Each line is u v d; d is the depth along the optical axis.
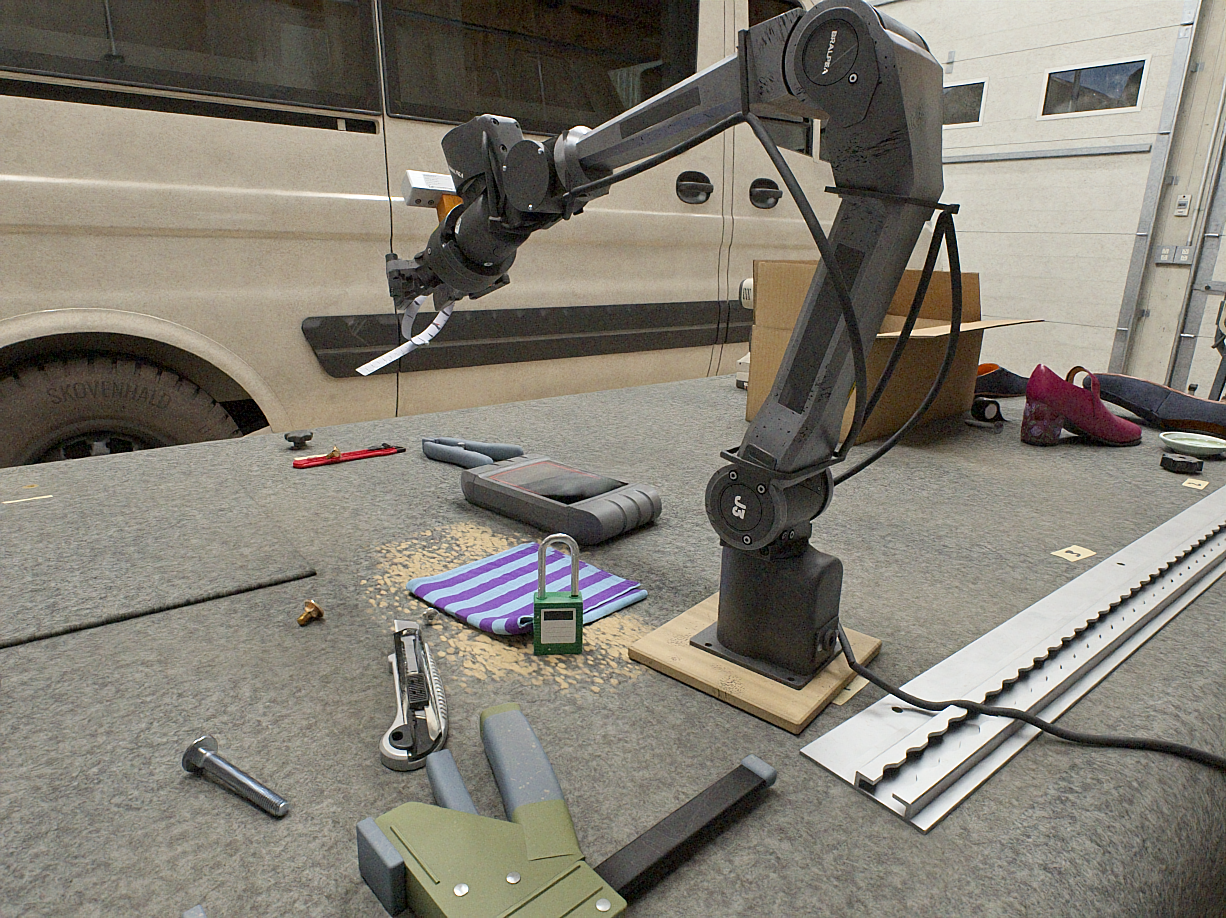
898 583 0.733
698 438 1.243
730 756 0.481
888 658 0.599
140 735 0.484
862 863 0.401
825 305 0.479
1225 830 0.492
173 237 2.010
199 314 2.083
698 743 0.492
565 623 0.583
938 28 5.754
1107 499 0.998
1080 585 0.733
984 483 1.050
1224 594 0.729
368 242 2.326
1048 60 5.203
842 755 0.480
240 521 0.825
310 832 0.411
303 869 0.387
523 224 0.659
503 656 0.585
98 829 0.408
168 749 0.472
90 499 0.876
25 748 0.469
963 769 0.463
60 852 0.393
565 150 0.592
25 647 0.580
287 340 2.242
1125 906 0.401
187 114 1.997
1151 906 0.414
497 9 3.949
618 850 0.385
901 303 1.569
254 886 0.376
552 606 0.578
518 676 0.561
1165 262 4.878
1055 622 0.659
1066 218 5.263
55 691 0.527
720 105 0.505
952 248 0.486
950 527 0.882
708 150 3.086
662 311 3.097
